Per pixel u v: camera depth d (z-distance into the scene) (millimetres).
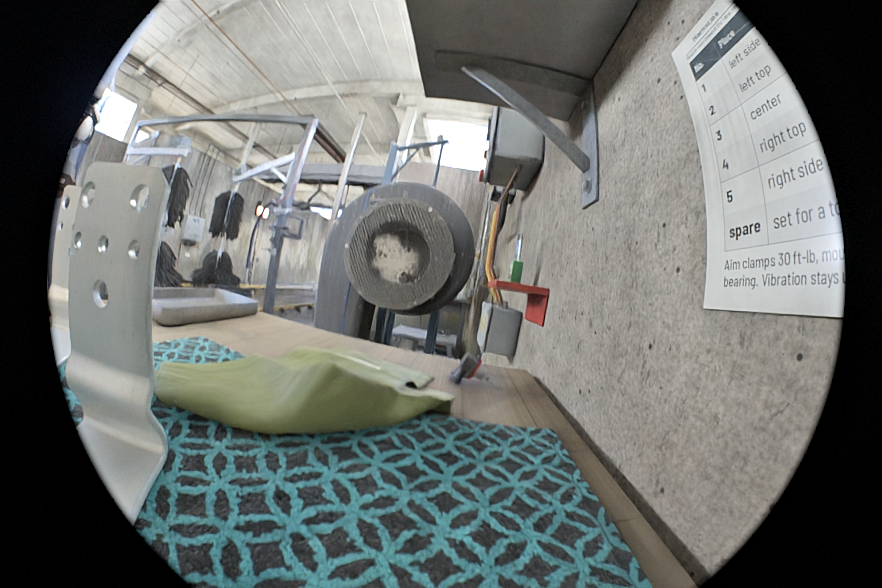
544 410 237
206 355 175
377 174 5911
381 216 1262
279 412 120
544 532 79
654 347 146
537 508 97
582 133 322
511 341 552
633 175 195
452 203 1383
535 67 278
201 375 132
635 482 116
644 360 153
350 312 1388
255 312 378
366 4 2611
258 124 5077
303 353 250
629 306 187
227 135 6941
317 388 137
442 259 1237
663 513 79
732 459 55
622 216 214
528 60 273
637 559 53
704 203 109
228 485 67
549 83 303
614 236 227
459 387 278
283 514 67
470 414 215
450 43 267
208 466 71
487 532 81
